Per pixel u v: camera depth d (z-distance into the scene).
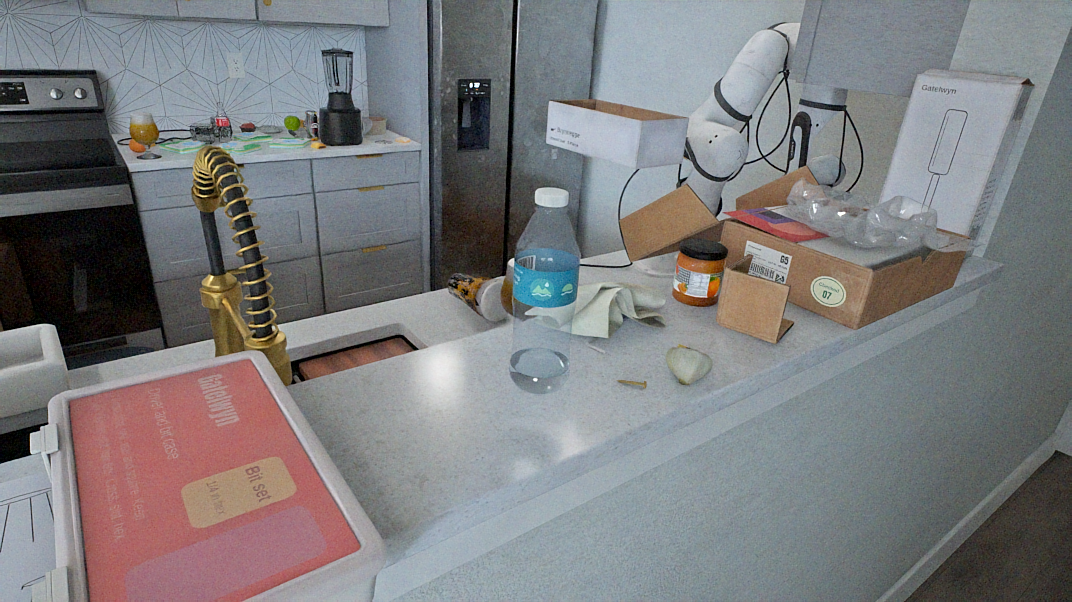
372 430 0.566
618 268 1.674
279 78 3.132
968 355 1.324
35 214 2.221
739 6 2.679
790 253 0.870
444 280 3.276
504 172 3.247
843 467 1.112
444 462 0.532
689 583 0.899
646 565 0.797
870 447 1.161
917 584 1.876
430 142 3.052
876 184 2.371
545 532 0.635
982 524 2.174
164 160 2.426
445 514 0.480
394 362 0.675
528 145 3.274
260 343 0.603
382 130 3.171
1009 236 1.186
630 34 3.205
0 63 2.503
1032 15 1.009
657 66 3.106
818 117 1.638
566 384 0.656
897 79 1.214
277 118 3.195
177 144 2.595
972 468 1.789
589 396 0.638
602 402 0.630
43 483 0.480
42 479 0.484
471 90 2.960
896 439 1.241
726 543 0.925
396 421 0.580
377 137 3.101
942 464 1.552
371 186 2.985
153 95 2.845
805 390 0.847
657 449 0.673
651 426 0.609
